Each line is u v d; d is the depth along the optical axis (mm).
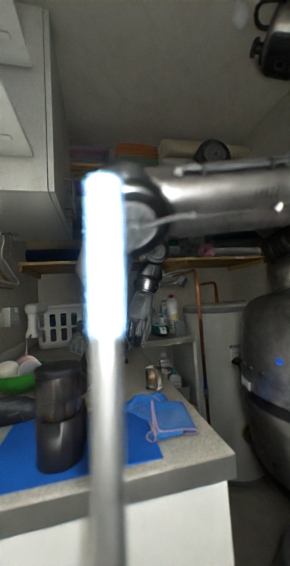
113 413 147
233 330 1435
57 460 352
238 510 1219
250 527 1128
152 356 1828
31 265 1289
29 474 353
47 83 745
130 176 241
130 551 329
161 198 243
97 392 147
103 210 150
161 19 974
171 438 424
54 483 336
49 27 768
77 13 935
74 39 1027
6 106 517
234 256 1558
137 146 1524
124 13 945
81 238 1369
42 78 742
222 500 364
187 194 254
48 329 1321
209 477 361
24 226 1016
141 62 1147
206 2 927
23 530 302
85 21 964
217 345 1445
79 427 381
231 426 1393
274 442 392
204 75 1237
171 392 624
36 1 890
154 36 1036
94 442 147
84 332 548
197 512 354
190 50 1106
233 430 1389
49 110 738
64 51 1074
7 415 498
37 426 362
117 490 145
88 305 150
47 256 1302
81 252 317
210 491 362
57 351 1244
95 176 151
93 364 149
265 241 669
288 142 1392
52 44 822
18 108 716
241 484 1359
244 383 475
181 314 1913
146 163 1528
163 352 1850
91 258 150
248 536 1087
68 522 316
